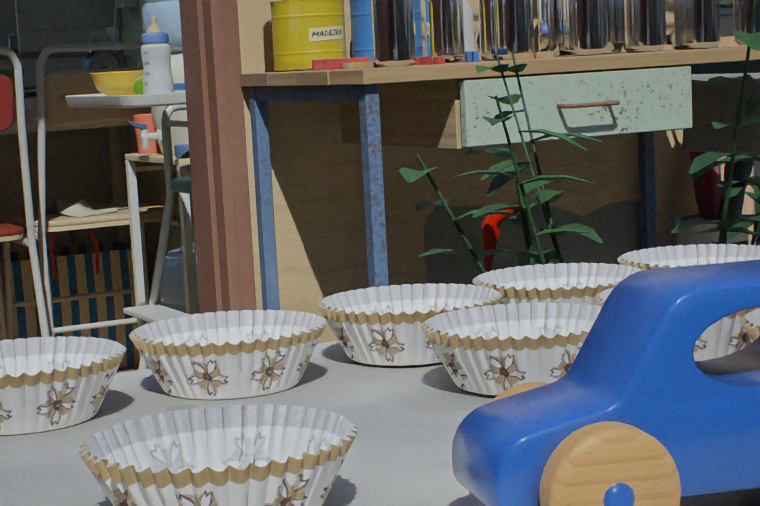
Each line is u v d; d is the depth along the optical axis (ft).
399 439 1.683
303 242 9.828
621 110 8.890
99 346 1.946
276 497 1.332
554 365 1.820
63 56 15.402
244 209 9.607
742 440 1.292
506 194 10.480
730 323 1.932
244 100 9.563
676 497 1.241
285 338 1.907
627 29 9.659
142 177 15.615
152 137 12.416
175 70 12.221
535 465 1.250
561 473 1.216
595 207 10.819
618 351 1.301
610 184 10.859
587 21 8.863
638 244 10.997
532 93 8.609
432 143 8.747
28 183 12.448
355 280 10.018
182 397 1.945
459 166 10.295
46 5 15.288
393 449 1.642
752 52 9.270
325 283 9.923
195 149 9.846
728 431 1.288
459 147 8.528
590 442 1.219
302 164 9.777
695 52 9.079
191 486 1.313
